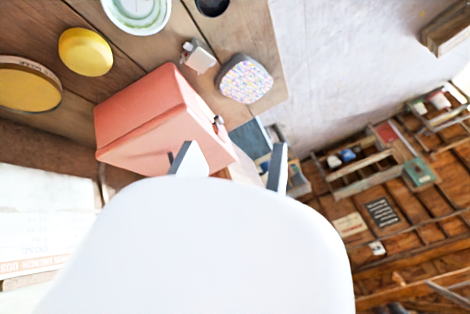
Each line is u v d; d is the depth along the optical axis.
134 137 0.399
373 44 1.996
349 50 1.953
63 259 0.396
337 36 1.745
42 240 0.381
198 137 0.470
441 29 1.935
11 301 0.128
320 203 4.247
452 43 1.971
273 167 0.064
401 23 1.874
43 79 0.354
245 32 0.436
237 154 1.028
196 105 0.462
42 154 0.459
